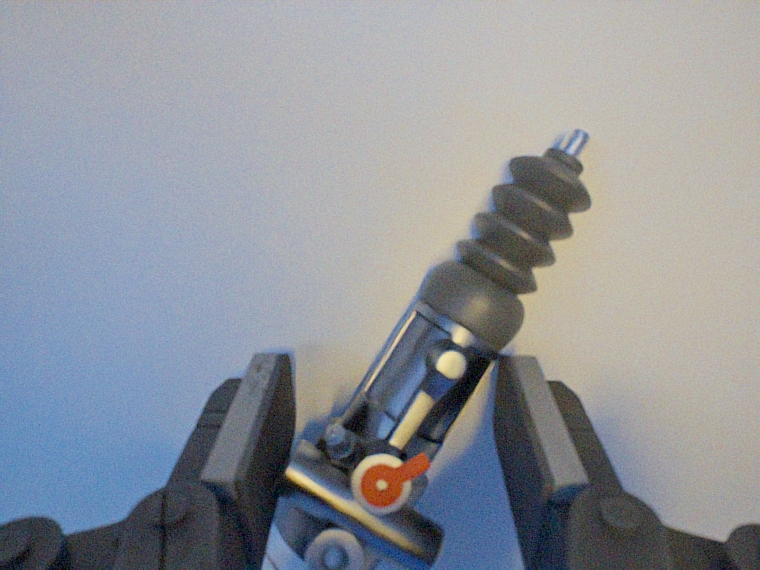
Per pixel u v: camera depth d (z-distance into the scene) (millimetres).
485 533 127
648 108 123
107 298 121
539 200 104
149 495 75
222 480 79
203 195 121
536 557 86
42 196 119
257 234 121
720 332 126
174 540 69
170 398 123
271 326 123
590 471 86
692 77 123
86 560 72
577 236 124
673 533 76
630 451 127
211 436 93
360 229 122
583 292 125
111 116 119
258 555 88
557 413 93
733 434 128
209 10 119
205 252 121
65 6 117
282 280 122
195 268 121
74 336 121
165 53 119
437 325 104
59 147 119
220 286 122
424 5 120
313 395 124
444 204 123
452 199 123
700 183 124
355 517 93
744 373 127
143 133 119
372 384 110
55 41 118
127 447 123
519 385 100
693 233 125
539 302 124
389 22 120
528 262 109
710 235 125
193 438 93
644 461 127
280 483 93
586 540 69
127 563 66
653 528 70
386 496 93
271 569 103
